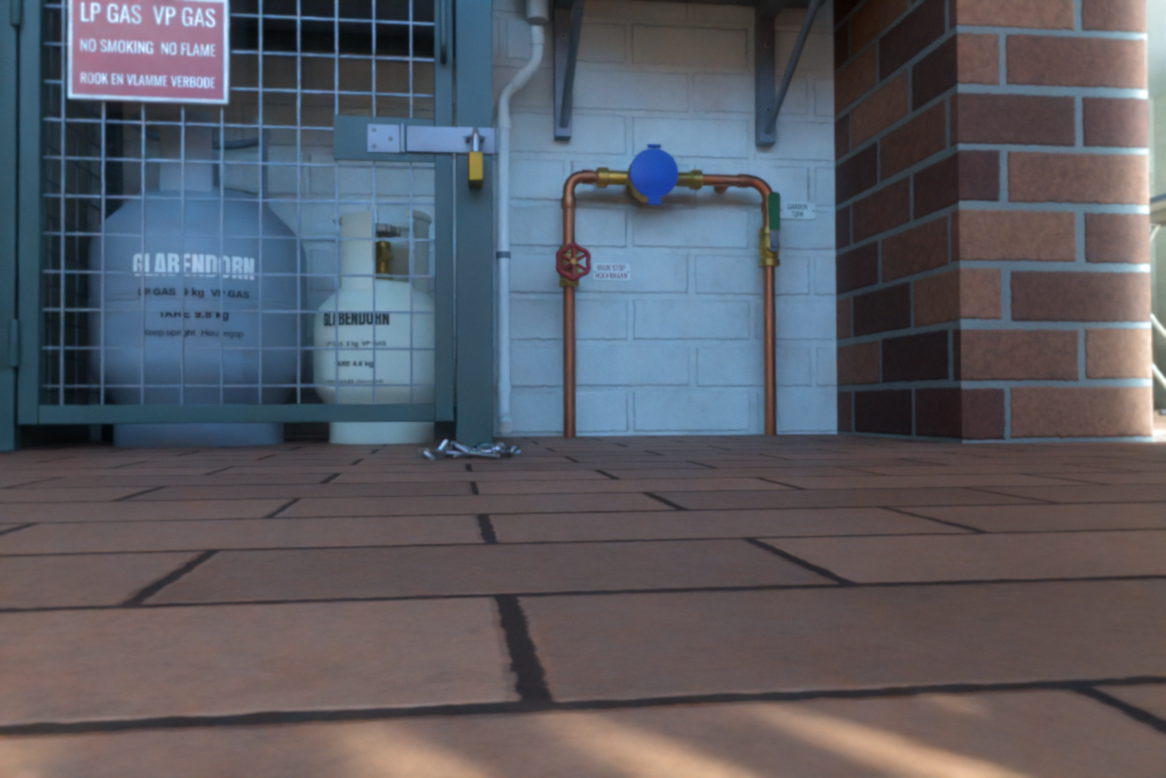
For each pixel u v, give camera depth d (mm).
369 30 1693
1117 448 1218
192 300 1343
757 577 328
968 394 1392
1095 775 154
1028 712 185
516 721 180
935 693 197
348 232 1486
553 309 1772
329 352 1460
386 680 207
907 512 519
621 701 192
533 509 542
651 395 1792
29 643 242
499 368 1700
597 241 1785
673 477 771
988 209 1402
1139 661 221
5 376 1257
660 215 1801
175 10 1292
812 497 603
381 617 269
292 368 1455
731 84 1824
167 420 1281
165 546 407
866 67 1705
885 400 1632
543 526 466
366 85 1738
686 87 1813
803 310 1832
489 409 1335
